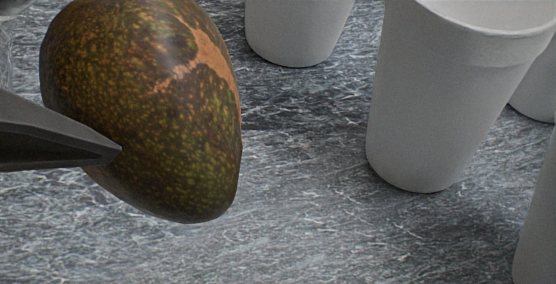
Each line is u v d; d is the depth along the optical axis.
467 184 0.622
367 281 0.559
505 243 0.595
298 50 0.655
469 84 0.534
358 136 0.635
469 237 0.593
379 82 0.576
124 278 0.534
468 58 0.518
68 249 0.541
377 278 0.562
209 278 0.543
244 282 0.545
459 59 0.519
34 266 0.530
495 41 0.509
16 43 0.642
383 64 0.565
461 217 0.603
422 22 0.516
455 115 0.554
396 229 0.588
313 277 0.555
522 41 0.513
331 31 0.651
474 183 0.624
